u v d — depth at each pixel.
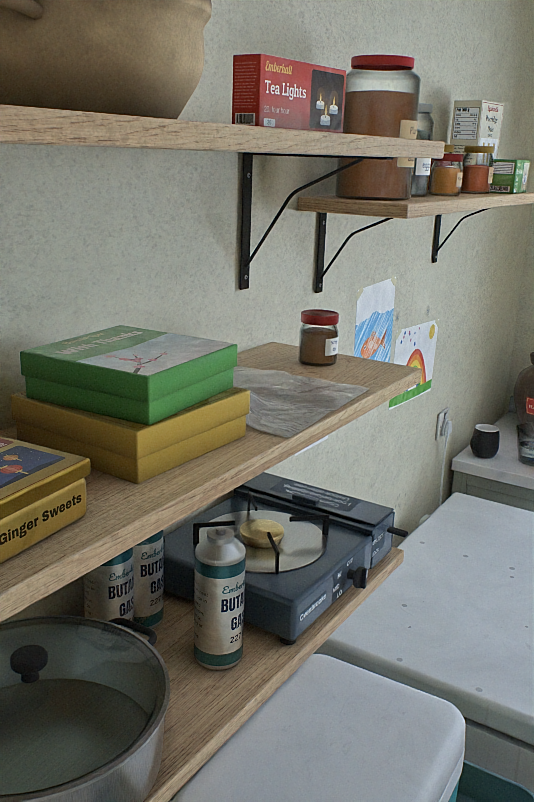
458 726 1.030
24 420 0.899
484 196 1.700
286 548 1.241
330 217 1.574
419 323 2.105
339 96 1.017
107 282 1.075
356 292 1.741
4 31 0.672
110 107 0.708
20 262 0.944
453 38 1.927
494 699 1.452
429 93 1.869
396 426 2.107
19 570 0.647
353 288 1.725
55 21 0.659
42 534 0.689
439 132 1.967
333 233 1.598
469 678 1.508
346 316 1.722
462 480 2.556
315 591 1.141
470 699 1.463
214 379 0.918
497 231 2.534
